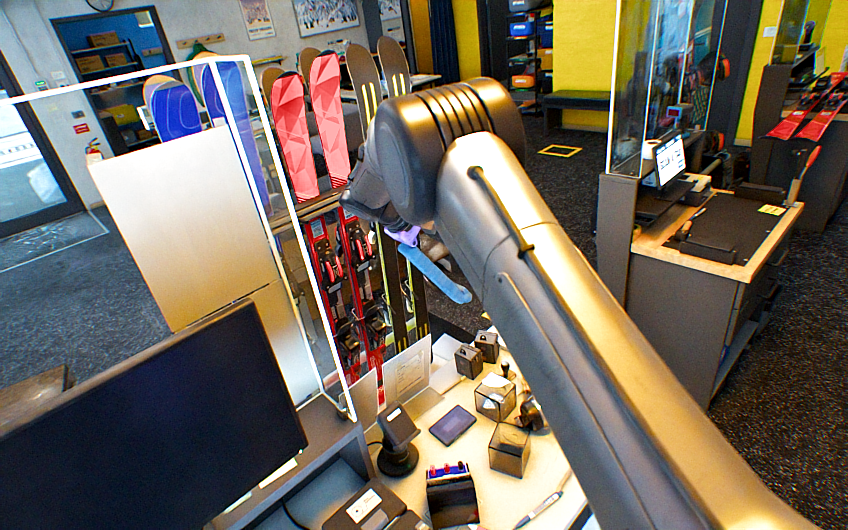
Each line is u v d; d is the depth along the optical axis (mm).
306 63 1383
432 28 7599
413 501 1027
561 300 302
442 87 420
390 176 441
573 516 953
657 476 250
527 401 1139
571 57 5533
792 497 1702
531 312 316
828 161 2939
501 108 402
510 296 329
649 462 254
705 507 228
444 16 7733
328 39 7574
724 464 251
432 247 3424
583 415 282
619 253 1945
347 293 3053
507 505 988
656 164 1753
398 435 1001
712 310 1768
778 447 1874
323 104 1422
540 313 312
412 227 931
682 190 1921
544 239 337
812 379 2130
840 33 3794
